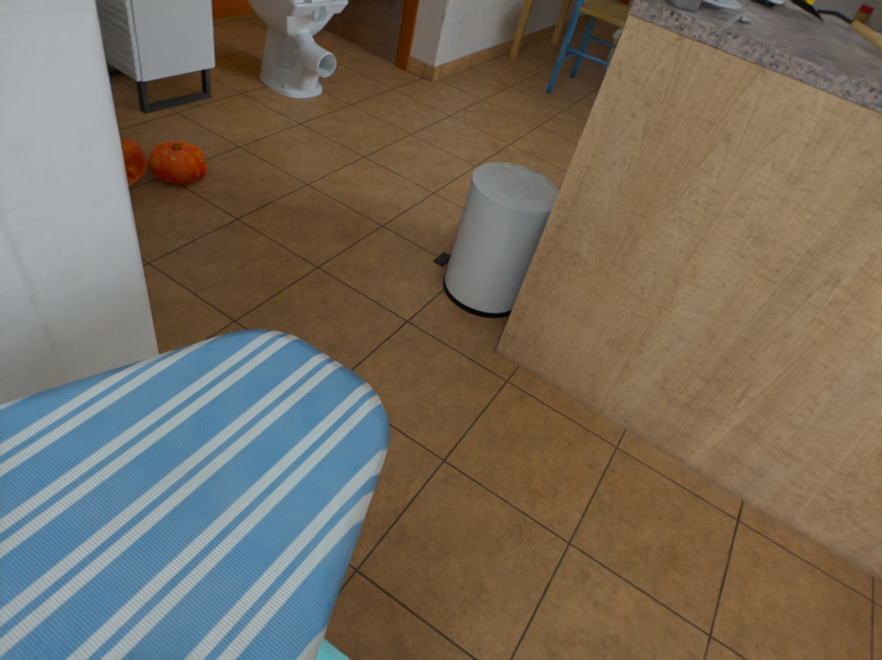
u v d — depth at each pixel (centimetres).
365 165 221.8
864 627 125.1
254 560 22.1
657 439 148.2
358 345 154.0
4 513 21.4
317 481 25.1
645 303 130.0
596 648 110.2
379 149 233.2
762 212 107.2
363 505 25.4
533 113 294.6
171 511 22.8
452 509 125.3
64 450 23.7
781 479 134.7
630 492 138.2
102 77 31.4
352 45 310.1
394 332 160.3
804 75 93.0
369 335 157.5
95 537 21.5
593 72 364.9
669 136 109.0
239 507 23.5
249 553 22.3
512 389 154.3
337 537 23.6
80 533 21.5
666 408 141.7
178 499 23.2
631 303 131.9
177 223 174.2
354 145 231.3
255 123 227.5
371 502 122.5
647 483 141.2
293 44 244.8
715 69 99.4
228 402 27.0
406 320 164.8
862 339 109.3
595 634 112.1
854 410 117.2
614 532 129.4
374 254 183.4
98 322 40.1
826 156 97.3
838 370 114.7
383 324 161.7
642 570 124.1
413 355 155.6
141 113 215.3
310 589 21.9
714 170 107.9
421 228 199.2
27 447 23.4
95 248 36.7
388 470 128.9
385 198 208.0
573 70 345.0
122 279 39.9
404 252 187.4
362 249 183.9
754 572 129.4
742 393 128.7
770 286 113.4
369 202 204.0
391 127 249.5
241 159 206.8
